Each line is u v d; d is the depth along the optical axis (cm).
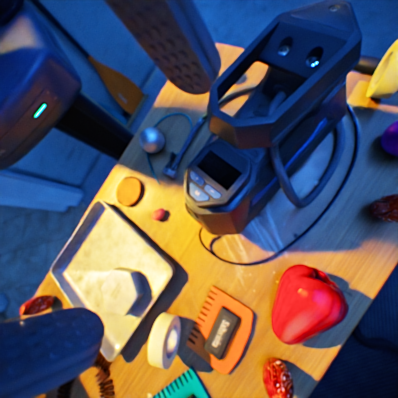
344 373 50.5
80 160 145.3
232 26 135.1
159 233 29.5
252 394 21.5
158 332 21.6
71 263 34.2
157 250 28.1
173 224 29.0
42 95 31.4
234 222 17.3
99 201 32.8
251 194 15.8
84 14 103.5
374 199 21.1
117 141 82.0
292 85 13.5
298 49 12.1
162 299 27.3
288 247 22.5
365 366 49.4
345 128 23.4
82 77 118.1
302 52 12.0
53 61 30.3
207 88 6.6
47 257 153.9
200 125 30.2
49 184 127.9
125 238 31.2
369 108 23.0
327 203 22.6
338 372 51.0
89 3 102.8
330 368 51.7
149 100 148.9
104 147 80.6
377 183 21.3
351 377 49.9
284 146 15.2
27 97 30.4
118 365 27.6
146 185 32.2
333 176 22.9
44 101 32.2
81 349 5.5
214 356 22.5
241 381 22.1
